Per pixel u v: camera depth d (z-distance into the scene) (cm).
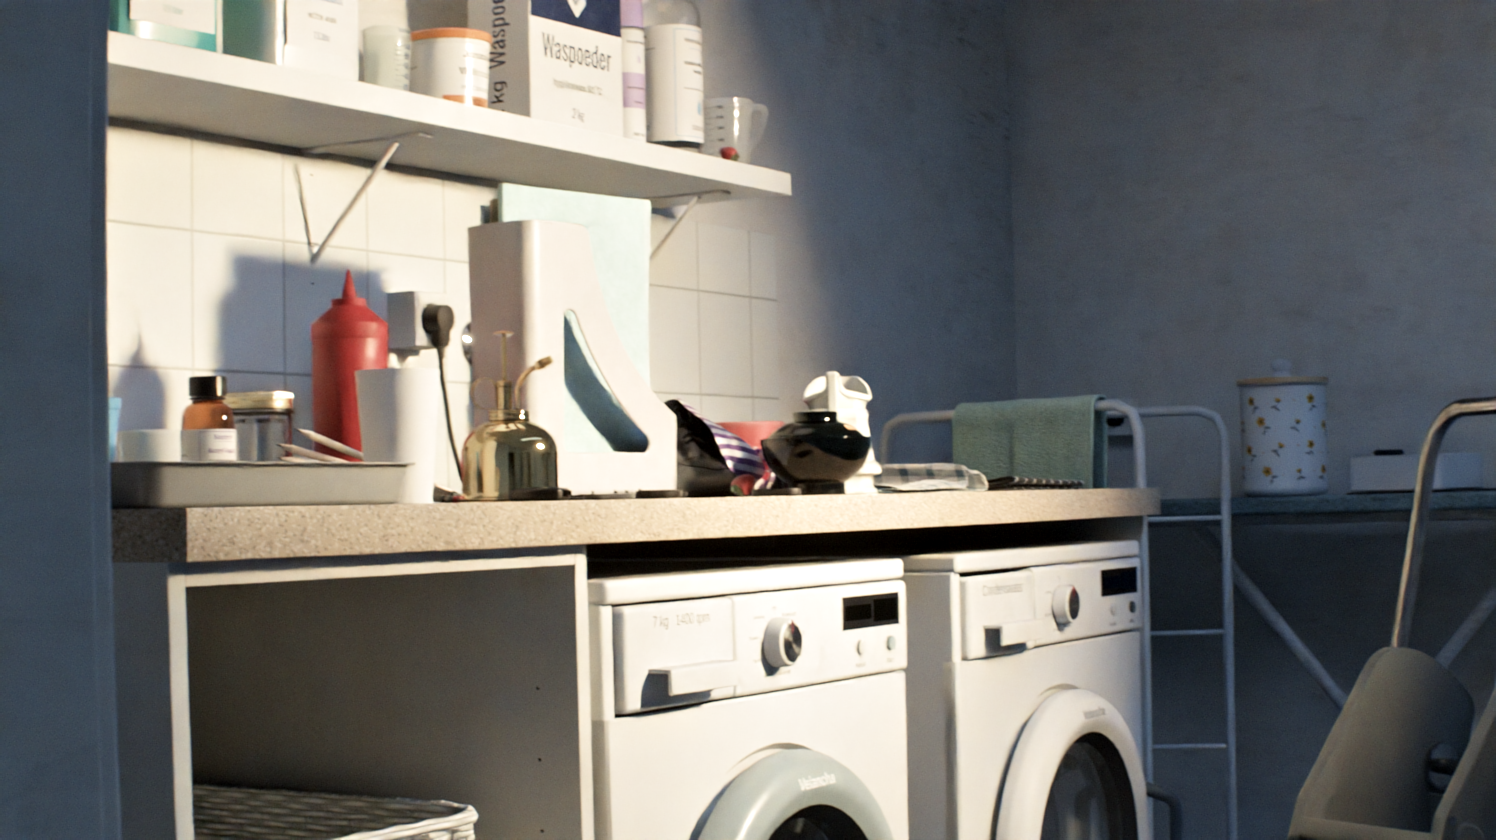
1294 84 415.3
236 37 238.4
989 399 430.6
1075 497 303.3
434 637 216.2
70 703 49.2
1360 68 409.1
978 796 278.8
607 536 209.4
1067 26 437.6
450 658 215.2
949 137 420.1
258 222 260.5
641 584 216.7
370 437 205.7
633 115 299.9
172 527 163.9
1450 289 400.7
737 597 231.5
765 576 236.4
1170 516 381.7
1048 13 439.5
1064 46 437.8
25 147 48.6
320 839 213.6
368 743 220.0
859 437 258.5
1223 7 422.1
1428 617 401.9
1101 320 433.6
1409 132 404.6
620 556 308.2
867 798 244.2
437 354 279.7
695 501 222.5
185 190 250.3
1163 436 427.2
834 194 381.3
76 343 49.8
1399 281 405.3
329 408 235.8
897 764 260.6
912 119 407.3
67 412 49.5
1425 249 403.0
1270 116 417.5
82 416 49.8
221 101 234.9
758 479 282.8
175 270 248.7
